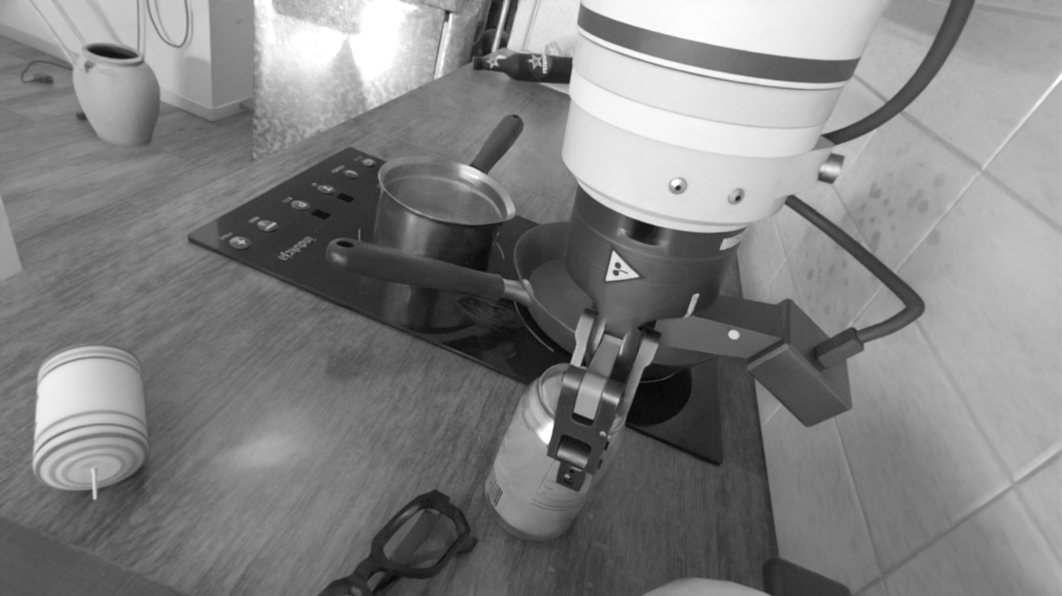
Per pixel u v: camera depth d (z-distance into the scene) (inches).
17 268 32.82
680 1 6.23
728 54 6.32
